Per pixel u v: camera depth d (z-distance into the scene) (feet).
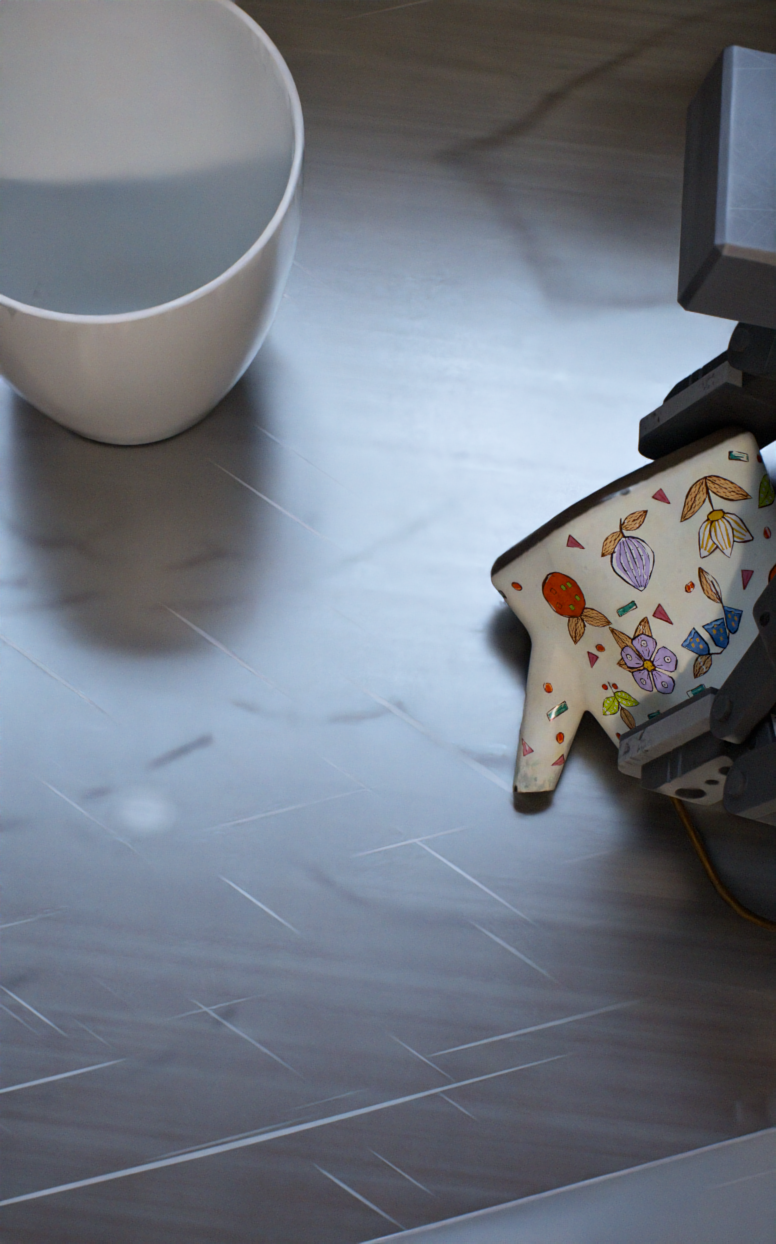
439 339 2.484
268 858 2.349
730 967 2.326
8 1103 2.289
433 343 2.483
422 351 2.480
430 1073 2.299
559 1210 2.267
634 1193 2.272
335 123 2.543
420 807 2.363
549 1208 2.268
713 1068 2.302
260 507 2.438
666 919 2.337
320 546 2.428
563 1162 2.279
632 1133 2.286
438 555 2.426
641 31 2.573
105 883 2.342
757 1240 2.261
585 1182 2.266
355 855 2.351
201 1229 2.261
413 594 2.416
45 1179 2.271
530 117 2.547
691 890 2.344
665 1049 2.306
